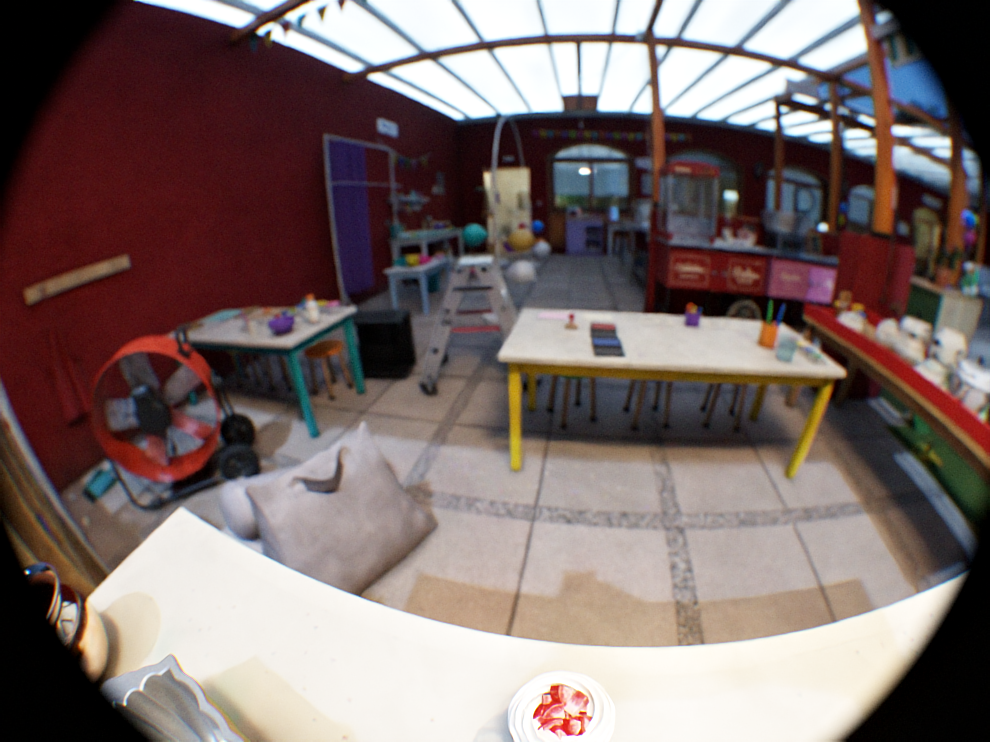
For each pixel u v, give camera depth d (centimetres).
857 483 104.5
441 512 127.5
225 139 209.0
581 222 727.8
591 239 739.9
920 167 370.1
